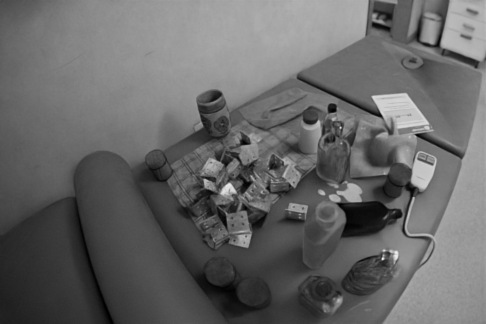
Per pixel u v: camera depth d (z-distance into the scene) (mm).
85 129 564
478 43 1939
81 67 507
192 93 827
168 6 641
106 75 572
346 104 758
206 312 219
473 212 887
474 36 1944
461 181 1053
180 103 804
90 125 574
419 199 452
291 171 503
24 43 361
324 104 760
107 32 533
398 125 656
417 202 446
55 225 295
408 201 452
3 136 361
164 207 462
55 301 181
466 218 871
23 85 386
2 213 369
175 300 211
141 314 178
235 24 850
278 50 1073
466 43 2041
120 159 444
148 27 620
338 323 269
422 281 683
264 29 963
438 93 782
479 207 900
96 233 261
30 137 428
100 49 534
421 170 494
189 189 506
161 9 628
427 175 479
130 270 225
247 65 973
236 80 961
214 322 208
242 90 1006
